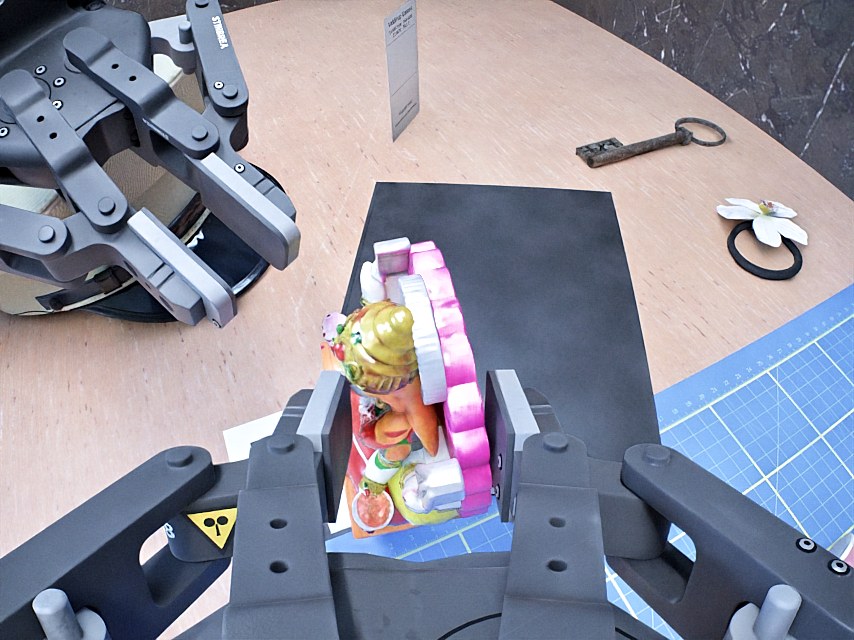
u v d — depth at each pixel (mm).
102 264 158
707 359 304
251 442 281
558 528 73
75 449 278
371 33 622
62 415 293
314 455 110
